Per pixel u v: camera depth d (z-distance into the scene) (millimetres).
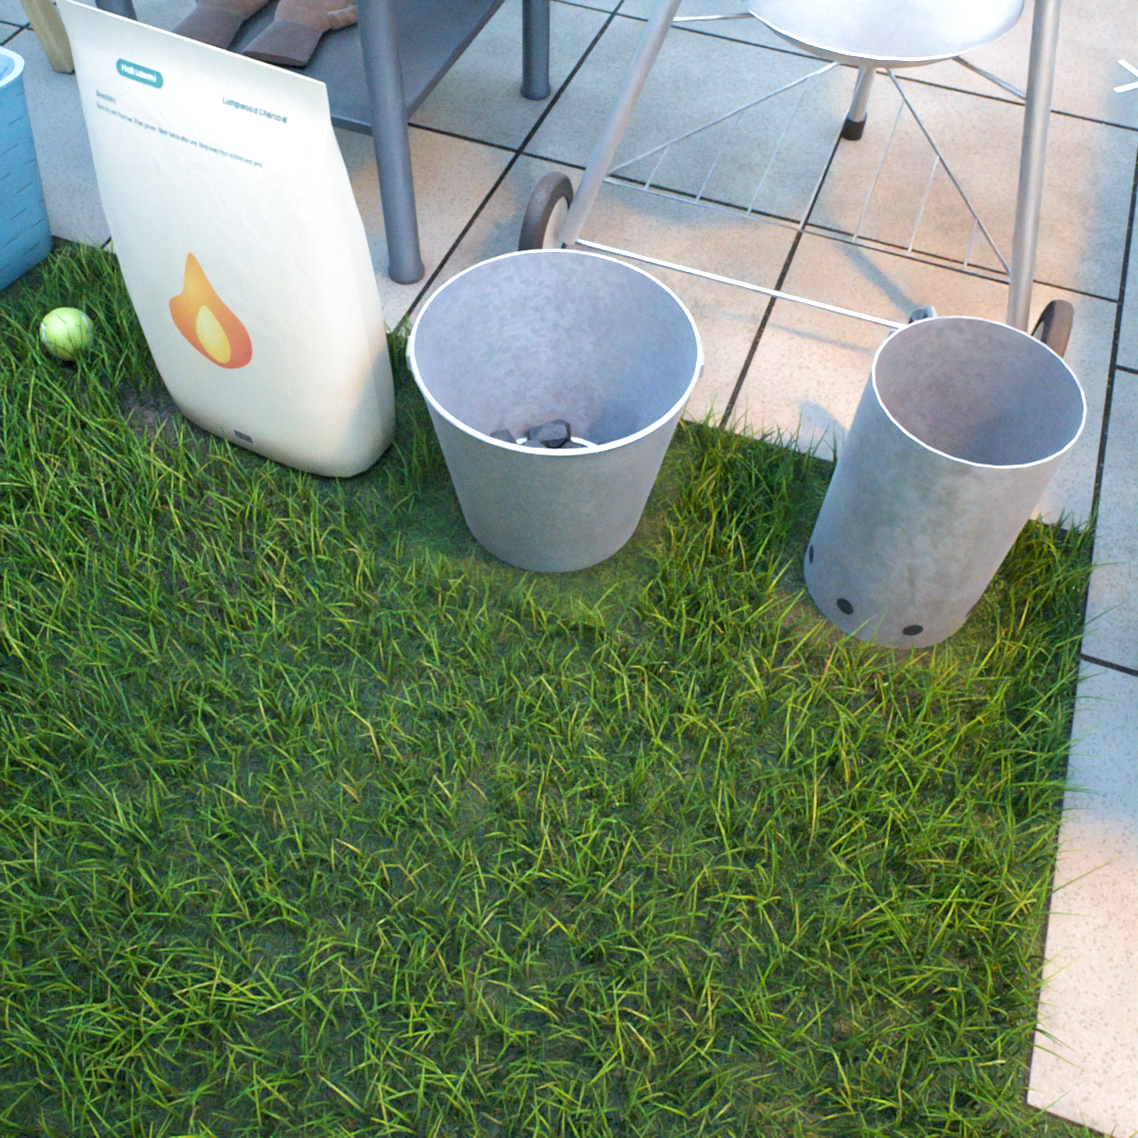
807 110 1745
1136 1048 942
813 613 1193
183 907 988
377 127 1295
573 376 1264
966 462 927
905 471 971
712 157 1666
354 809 1026
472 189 1605
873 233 1571
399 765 1075
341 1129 890
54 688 1115
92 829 1030
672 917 956
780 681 1124
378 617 1167
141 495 1253
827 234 1566
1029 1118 909
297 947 963
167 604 1160
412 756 1082
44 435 1272
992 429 1113
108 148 1037
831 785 1076
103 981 932
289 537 1233
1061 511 1283
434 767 1072
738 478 1260
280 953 969
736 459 1256
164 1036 927
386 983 957
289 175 969
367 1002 947
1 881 994
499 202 1589
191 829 1033
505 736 1097
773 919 998
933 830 1052
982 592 1138
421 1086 861
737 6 1924
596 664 1148
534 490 1054
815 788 996
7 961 934
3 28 1821
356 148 1655
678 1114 903
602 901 979
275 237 1011
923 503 983
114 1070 898
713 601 1180
